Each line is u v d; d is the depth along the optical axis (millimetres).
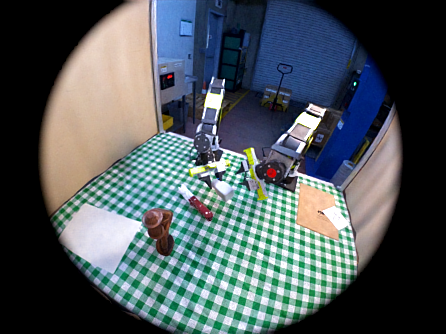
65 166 598
